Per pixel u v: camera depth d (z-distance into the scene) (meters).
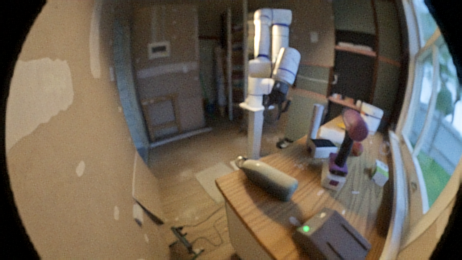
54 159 0.113
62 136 0.165
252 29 1.856
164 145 2.000
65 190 0.129
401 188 0.161
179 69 1.998
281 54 0.498
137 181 0.820
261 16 0.669
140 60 1.560
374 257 0.087
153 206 0.866
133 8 0.986
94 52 0.350
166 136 2.269
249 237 0.308
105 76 0.547
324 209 0.230
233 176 0.403
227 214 0.447
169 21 1.492
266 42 0.650
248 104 1.190
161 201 1.090
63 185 0.126
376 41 0.593
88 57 0.301
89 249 0.106
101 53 0.440
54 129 0.126
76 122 0.255
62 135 0.165
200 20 2.305
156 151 1.845
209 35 2.610
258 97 1.108
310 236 0.172
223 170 1.524
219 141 2.111
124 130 0.874
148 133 2.140
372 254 0.098
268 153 1.812
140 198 0.728
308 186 0.347
